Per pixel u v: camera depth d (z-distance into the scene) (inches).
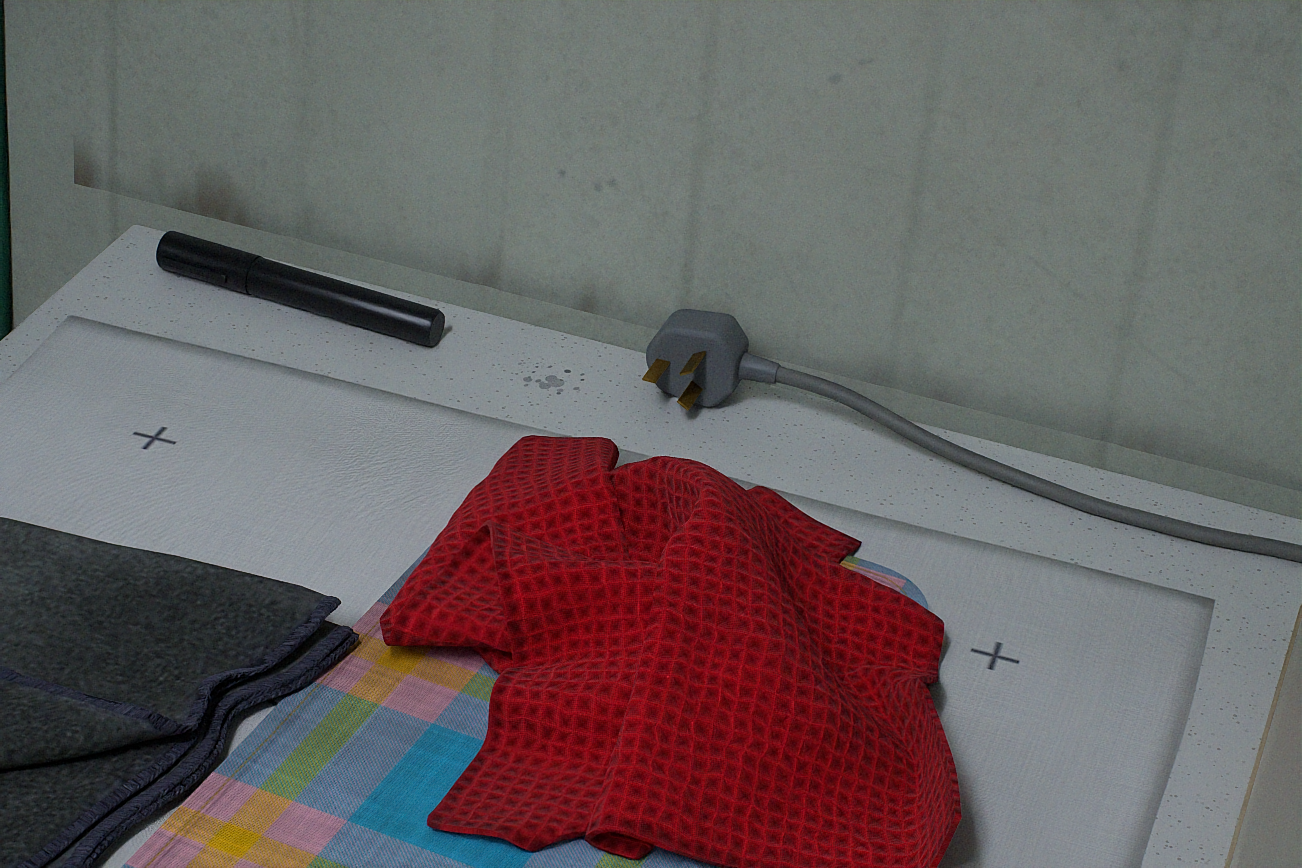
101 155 53.65
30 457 46.08
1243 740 42.62
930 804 39.79
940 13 46.72
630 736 39.25
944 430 49.28
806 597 43.28
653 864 38.85
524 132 50.35
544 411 48.72
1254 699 43.50
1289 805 40.38
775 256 49.84
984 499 47.56
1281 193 46.20
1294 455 48.32
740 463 47.86
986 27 46.54
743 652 40.38
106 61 52.62
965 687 43.00
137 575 42.63
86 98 53.12
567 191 50.62
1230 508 47.96
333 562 44.34
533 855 38.80
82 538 43.32
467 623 41.57
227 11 51.21
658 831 38.58
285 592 42.26
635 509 43.89
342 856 38.46
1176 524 46.95
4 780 38.83
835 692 40.76
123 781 38.86
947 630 44.19
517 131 50.39
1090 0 45.74
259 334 50.06
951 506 47.30
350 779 39.82
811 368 50.66
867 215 48.87
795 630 41.00
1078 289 48.20
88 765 39.19
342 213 52.43
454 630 41.55
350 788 39.66
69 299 50.52
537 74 49.72
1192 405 48.51
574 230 50.95
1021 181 47.62
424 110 50.82
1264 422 48.21
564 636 41.34
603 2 48.64
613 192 50.32
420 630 41.62
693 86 48.82
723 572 41.09
